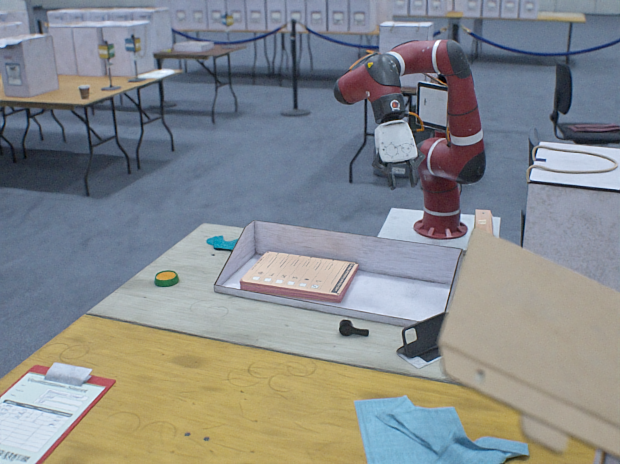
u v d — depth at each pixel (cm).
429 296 186.8
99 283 365.0
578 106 752.4
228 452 130.1
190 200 484.9
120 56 555.4
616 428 68.6
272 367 157.1
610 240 147.8
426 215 254.7
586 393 72.6
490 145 605.6
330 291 184.4
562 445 63.5
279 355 161.7
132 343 167.5
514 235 415.8
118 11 693.5
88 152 608.9
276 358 160.5
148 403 144.8
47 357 161.7
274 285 188.3
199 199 486.5
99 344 167.1
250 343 166.9
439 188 247.6
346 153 588.5
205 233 232.5
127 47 529.4
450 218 251.3
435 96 241.2
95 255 399.2
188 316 179.7
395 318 173.0
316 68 1013.6
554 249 153.4
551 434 64.5
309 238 205.4
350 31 828.8
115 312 182.2
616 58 1089.6
